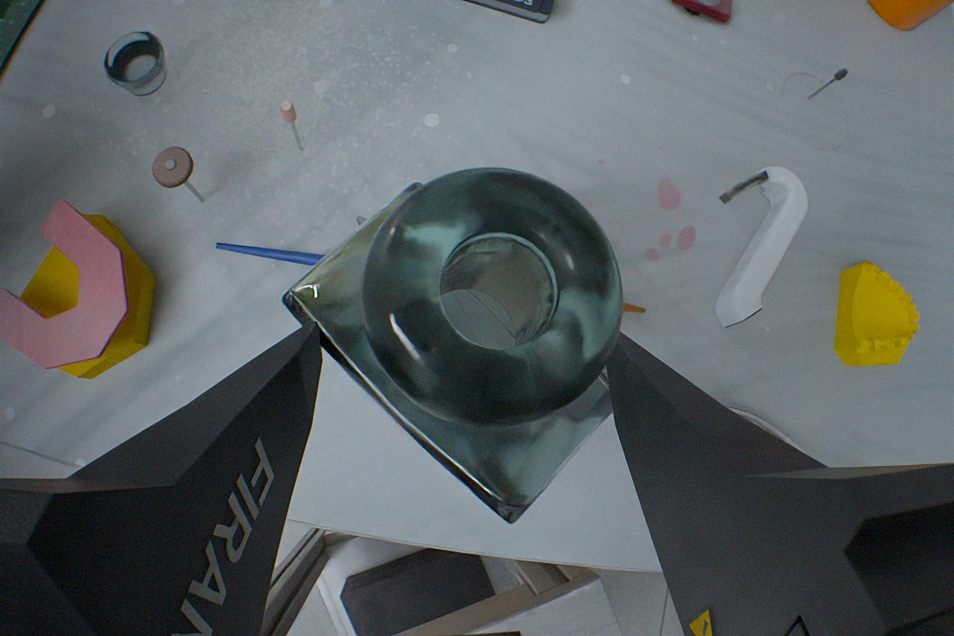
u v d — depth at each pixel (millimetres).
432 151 278
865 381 386
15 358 172
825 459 362
